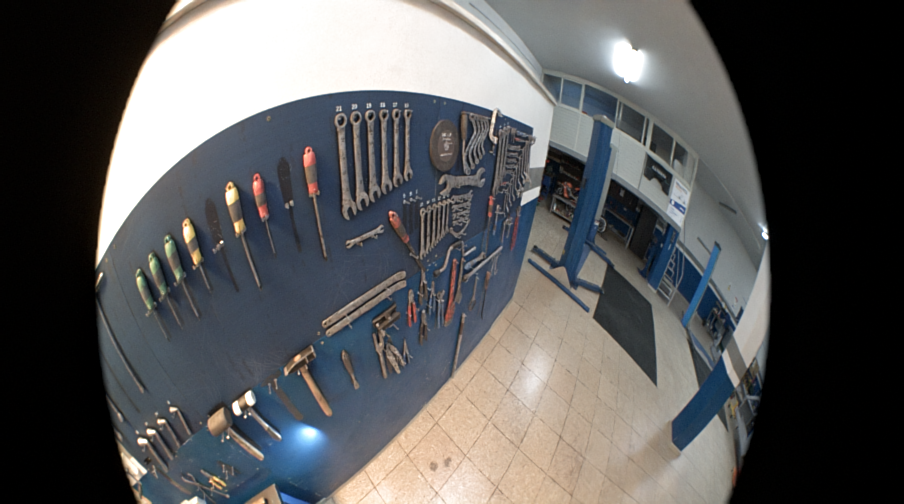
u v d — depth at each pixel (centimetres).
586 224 270.2
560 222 578.5
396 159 60.6
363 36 35.2
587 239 480.6
